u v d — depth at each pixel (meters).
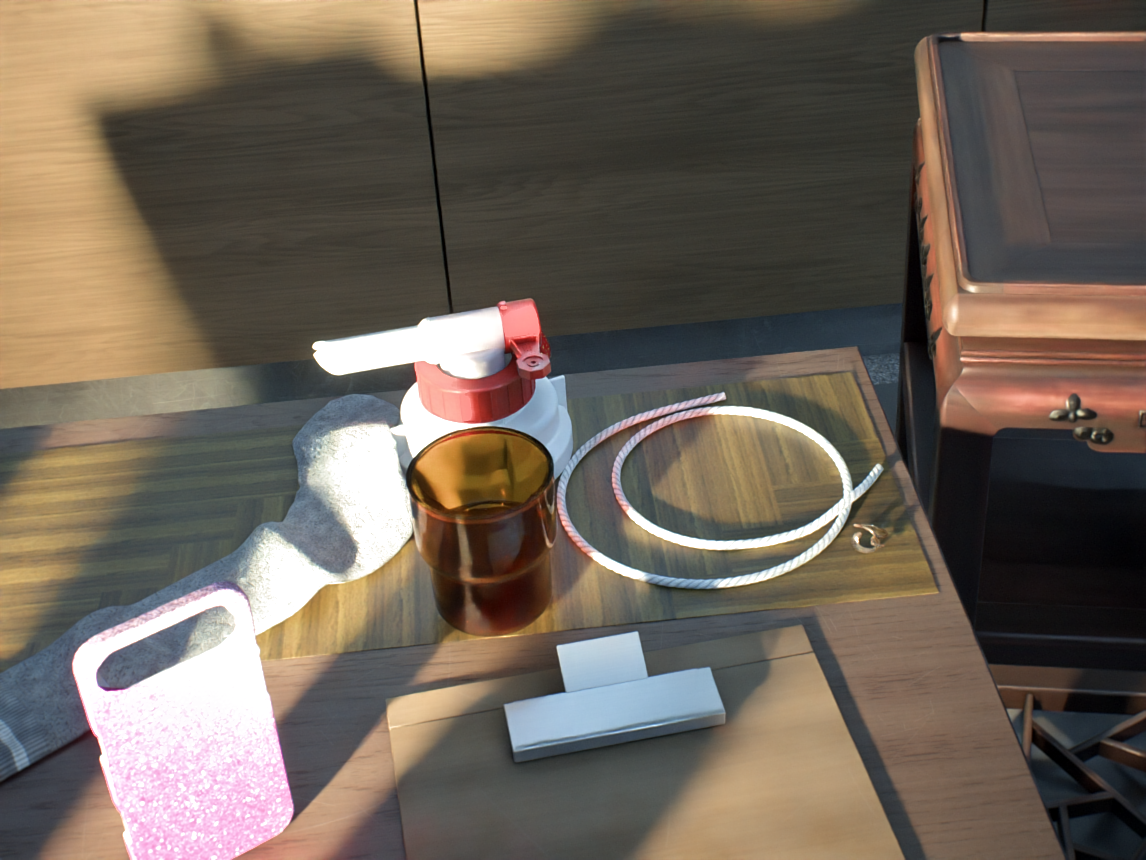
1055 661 1.171
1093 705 1.676
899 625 0.909
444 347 0.998
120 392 2.314
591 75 2.071
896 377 2.332
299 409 1.114
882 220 2.216
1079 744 1.620
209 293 2.194
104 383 2.304
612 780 0.827
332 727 0.872
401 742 0.856
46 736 0.868
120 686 0.888
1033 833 0.788
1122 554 1.241
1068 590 1.213
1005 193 1.127
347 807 0.826
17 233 2.125
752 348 2.358
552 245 2.196
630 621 0.924
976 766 0.824
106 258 2.154
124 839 0.818
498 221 2.171
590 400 1.101
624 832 0.799
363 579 0.967
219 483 1.051
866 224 2.217
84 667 0.705
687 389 1.105
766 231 2.211
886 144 2.155
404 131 2.091
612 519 0.998
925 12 2.061
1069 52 1.307
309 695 0.892
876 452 1.036
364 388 2.342
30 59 2.002
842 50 2.079
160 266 2.167
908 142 2.156
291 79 2.042
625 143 2.125
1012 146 1.182
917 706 0.859
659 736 0.849
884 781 0.819
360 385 2.339
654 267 2.227
